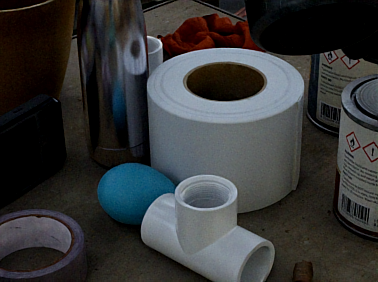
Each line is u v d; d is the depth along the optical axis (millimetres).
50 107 886
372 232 813
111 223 852
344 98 795
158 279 781
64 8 940
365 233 818
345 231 832
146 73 889
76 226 790
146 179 818
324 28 432
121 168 827
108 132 899
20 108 870
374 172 779
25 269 797
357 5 415
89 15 839
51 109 888
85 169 932
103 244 825
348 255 802
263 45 449
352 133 781
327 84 950
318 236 827
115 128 896
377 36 467
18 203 883
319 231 833
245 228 841
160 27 1228
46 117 886
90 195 892
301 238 825
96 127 902
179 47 1118
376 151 768
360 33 450
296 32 433
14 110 866
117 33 842
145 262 802
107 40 844
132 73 869
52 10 924
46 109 882
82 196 891
